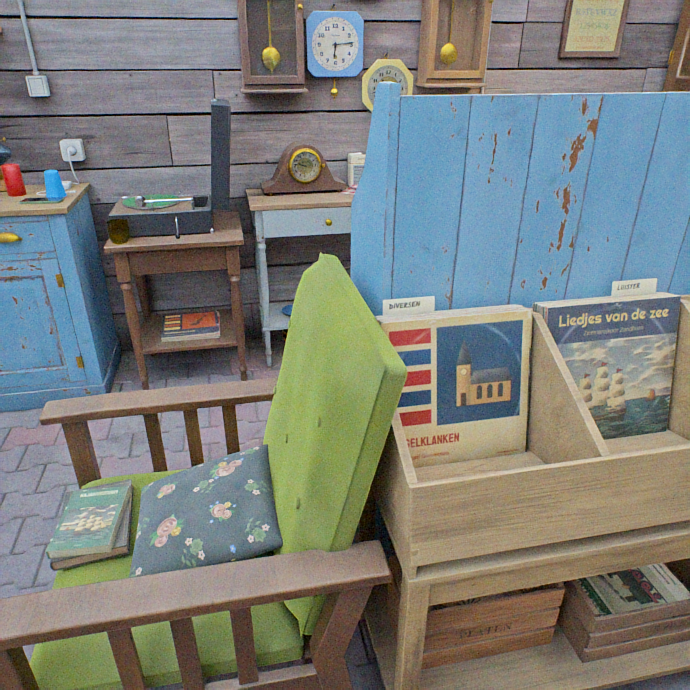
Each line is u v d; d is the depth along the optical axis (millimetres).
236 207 2696
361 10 2427
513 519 963
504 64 2648
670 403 1288
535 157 1092
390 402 873
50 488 2001
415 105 1002
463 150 1057
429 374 1132
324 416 943
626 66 2768
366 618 1408
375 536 1474
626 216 1192
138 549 1143
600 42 2684
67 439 1424
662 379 1257
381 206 1102
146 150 2504
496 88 2690
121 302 2792
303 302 1220
